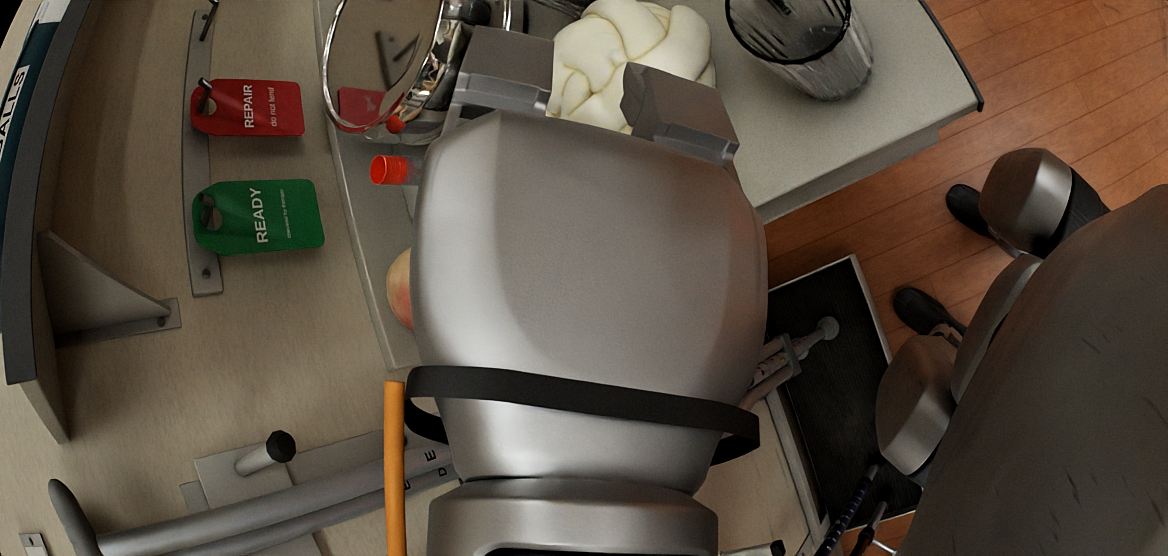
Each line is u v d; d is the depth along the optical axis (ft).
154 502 0.864
